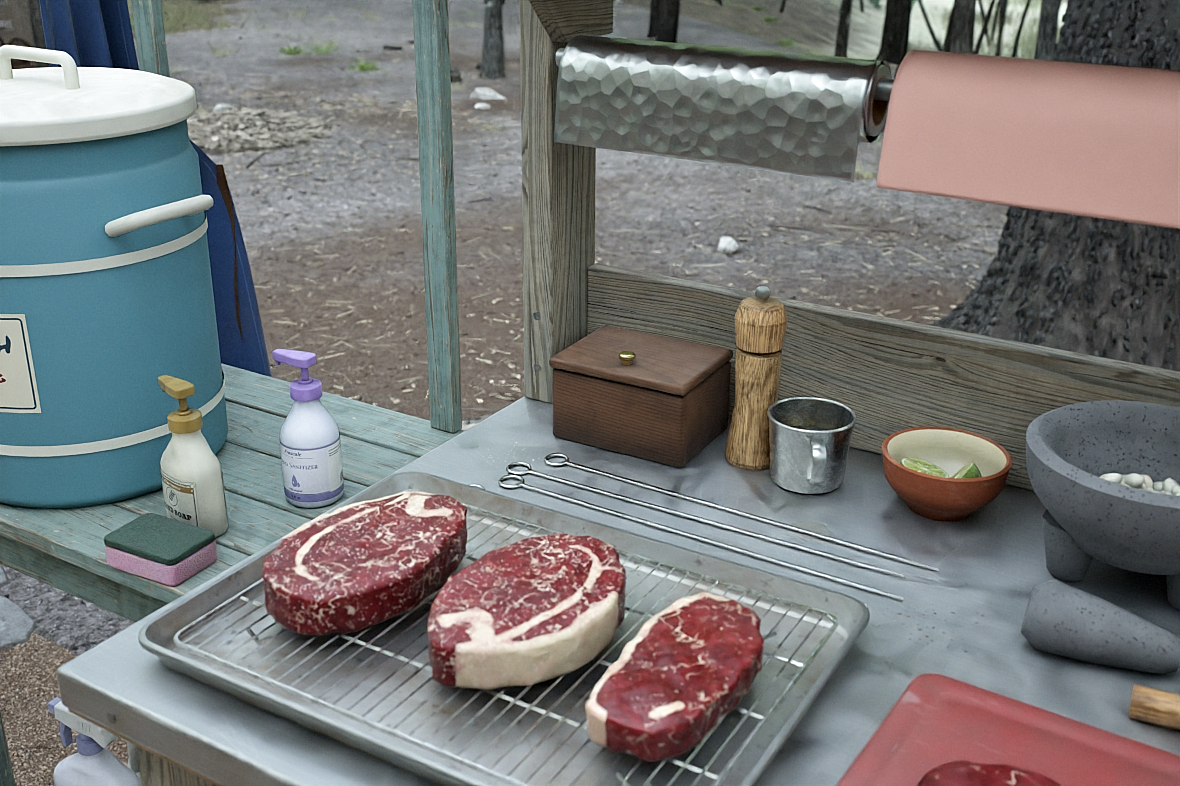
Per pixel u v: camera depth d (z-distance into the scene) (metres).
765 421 1.237
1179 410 1.094
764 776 0.833
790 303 1.288
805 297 4.630
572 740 0.863
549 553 0.988
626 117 1.174
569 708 0.896
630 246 5.224
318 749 0.855
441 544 1.000
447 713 0.889
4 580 2.764
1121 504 0.956
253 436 1.578
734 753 0.852
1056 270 3.290
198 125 7.019
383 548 0.993
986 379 1.201
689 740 0.820
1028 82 0.986
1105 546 0.995
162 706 0.896
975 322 3.645
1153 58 3.038
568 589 0.938
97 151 1.281
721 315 1.330
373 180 6.257
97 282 1.313
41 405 1.339
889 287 4.747
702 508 1.177
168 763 0.963
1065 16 3.242
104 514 1.387
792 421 1.249
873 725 0.883
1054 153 0.972
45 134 1.239
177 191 1.365
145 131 1.305
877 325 1.241
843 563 1.086
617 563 0.978
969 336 1.202
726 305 1.323
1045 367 1.167
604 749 0.828
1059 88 0.974
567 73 1.197
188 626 0.956
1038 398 1.180
